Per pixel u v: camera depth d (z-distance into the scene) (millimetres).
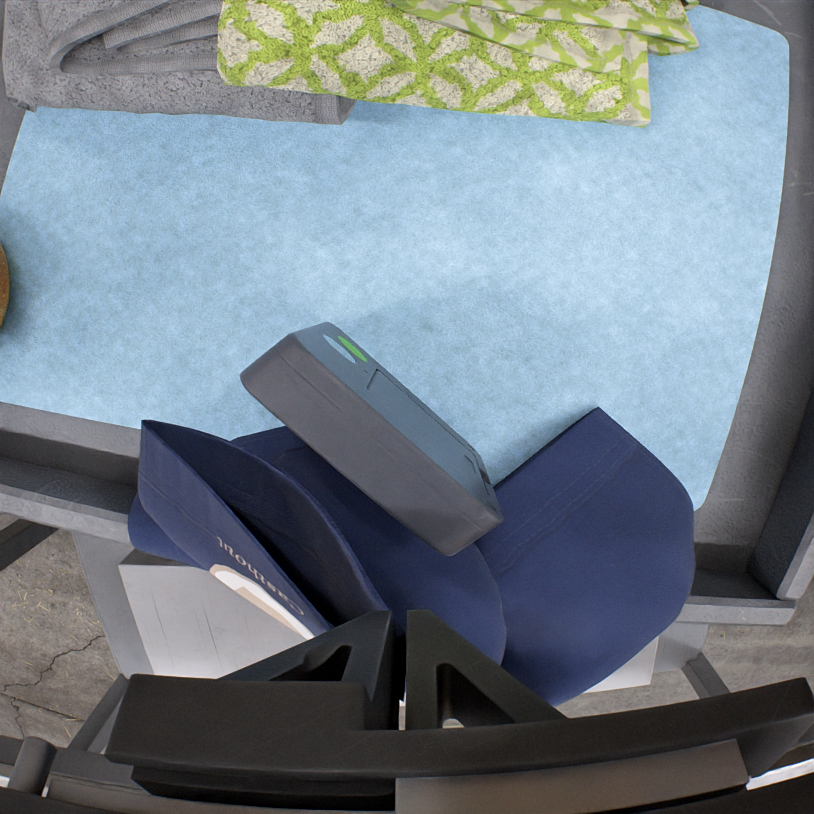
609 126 211
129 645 922
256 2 146
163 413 238
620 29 181
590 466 225
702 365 229
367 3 156
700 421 233
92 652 1179
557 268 223
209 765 65
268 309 229
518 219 220
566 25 181
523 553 214
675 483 229
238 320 230
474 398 233
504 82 191
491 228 221
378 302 227
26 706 1230
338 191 220
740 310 224
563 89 195
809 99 207
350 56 165
